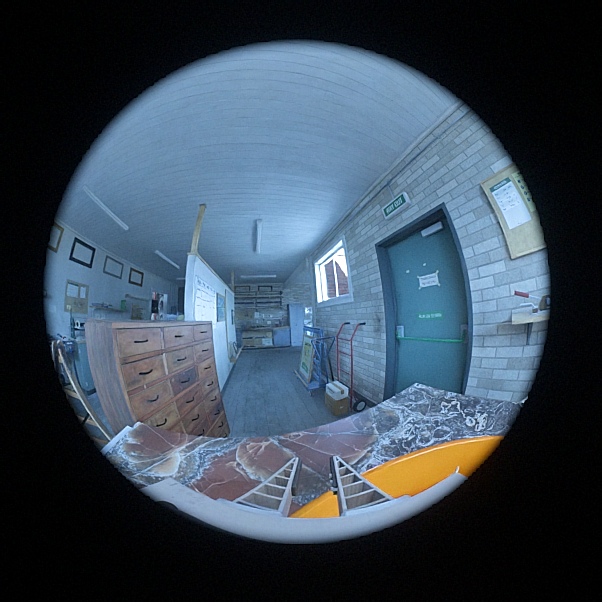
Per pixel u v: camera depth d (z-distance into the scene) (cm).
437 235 94.6
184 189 123.7
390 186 121.5
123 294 235.0
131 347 40.4
